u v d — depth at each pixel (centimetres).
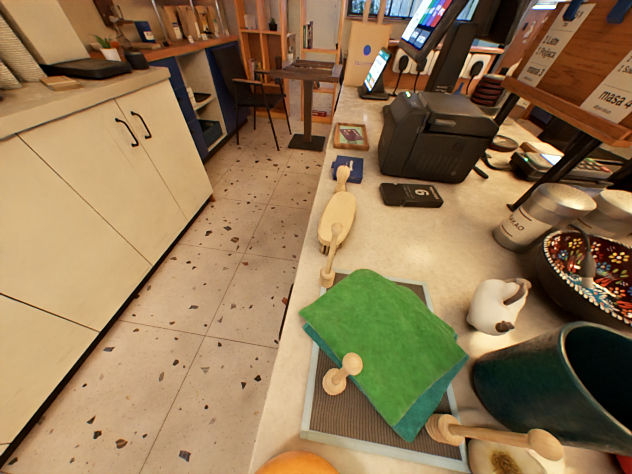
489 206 41.3
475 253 32.9
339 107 78.4
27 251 69.8
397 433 17.6
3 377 68.6
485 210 40.4
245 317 115.6
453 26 53.4
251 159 232.3
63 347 84.0
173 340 106.3
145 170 108.6
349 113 74.4
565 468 17.5
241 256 143.2
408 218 37.8
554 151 55.4
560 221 27.8
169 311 116.0
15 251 67.1
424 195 40.3
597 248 28.5
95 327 95.2
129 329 108.9
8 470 75.4
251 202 182.4
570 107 32.3
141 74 98.4
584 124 30.1
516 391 16.0
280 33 245.1
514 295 20.5
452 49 53.8
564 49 35.6
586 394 12.0
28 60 80.4
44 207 72.4
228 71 211.2
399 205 39.7
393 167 44.7
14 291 68.2
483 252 33.1
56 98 71.7
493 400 18.0
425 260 31.5
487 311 21.6
